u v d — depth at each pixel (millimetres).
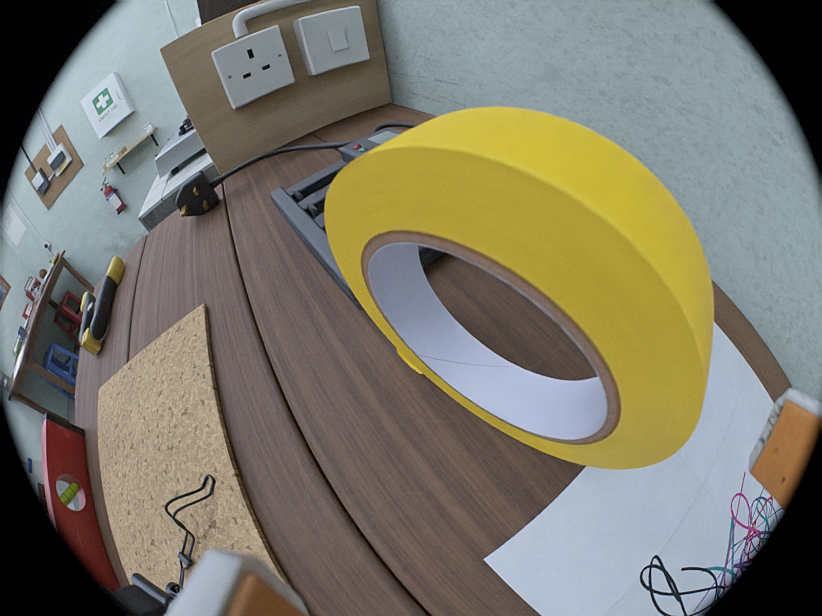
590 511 83
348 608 70
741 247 105
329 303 162
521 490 96
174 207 434
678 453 85
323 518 97
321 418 124
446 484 102
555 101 187
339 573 81
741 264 109
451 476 104
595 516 81
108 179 1288
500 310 147
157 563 63
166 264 219
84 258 1427
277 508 99
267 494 103
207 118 234
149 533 75
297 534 92
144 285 208
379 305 96
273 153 281
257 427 123
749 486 52
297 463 112
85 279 1526
